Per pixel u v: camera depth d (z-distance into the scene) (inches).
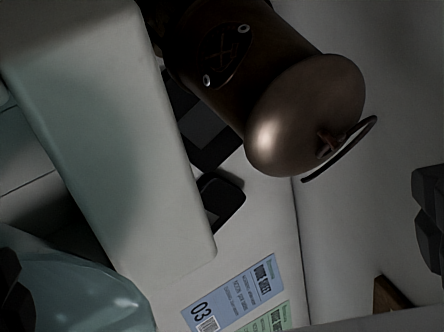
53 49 7.59
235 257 28.51
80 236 12.91
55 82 7.87
